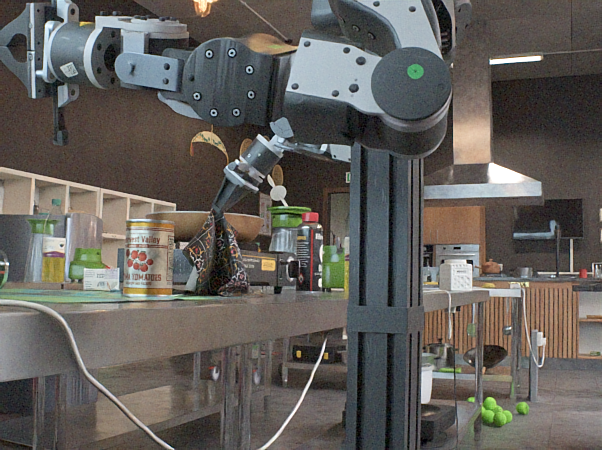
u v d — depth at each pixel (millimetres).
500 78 9134
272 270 1424
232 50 469
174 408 3101
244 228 1340
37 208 5160
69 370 543
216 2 6843
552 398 4588
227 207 1146
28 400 3467
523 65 8533
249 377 1999
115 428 2625
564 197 8739
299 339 9307
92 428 2601
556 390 4940
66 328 530
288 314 975
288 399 4533
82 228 3676
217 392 3597
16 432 2446
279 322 945
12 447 2305
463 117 7067
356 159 653
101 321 584
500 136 9165
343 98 459
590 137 8671
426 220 8871
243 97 478
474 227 8606
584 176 8658
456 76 7144
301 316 1022
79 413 2877
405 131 465
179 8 7006
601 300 6329
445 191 6800
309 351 5113
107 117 6404
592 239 8540
